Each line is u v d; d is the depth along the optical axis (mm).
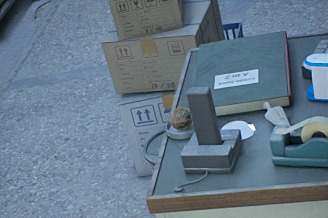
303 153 1507
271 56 1864
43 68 4217
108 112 3657
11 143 3620
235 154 1583
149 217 2925
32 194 3230
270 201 1507
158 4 2807
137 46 2874
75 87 3946
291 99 1705
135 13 2825
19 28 4769
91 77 3999
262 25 4053
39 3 5047
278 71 1797
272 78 1776
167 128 1740
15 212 3149
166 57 2868
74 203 3109
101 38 4373
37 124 3715
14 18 4926
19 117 3814
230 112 1740
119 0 2799
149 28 2855
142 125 3030
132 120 3024
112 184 3159
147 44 2857
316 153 1496
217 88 1795
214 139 1572
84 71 4074
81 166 3323
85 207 3070
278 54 1864
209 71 1871
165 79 2921
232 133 1612
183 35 2800
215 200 1527
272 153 1535
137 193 3069
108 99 3763
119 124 3543
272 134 1531
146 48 2868
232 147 1570
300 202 1522
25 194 3241
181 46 2825
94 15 4673
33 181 3310
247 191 1503
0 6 4648
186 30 2828
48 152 3479
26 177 3348
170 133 1710
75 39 4442
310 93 1717
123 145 3386
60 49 4374
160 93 2964
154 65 2900
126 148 3361
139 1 2801
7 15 4997
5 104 3964
